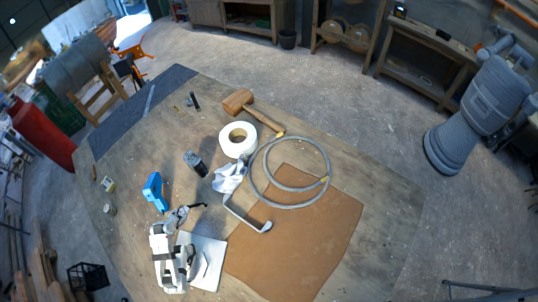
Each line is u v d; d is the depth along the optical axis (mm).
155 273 497
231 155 749
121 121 980
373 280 429
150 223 614
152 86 1151
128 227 601
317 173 691
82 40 1493
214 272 498
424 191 573
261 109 912
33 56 7555
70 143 1562
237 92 896
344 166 694
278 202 639
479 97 781
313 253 520
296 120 853
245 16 3387
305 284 461
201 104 977
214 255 533
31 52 7144
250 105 935
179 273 361
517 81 437
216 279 483
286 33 2755
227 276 497
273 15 2454
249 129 776
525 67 386
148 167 768
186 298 448
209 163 758
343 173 678
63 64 1329
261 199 639
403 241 483
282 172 706
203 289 470
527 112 428
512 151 1075
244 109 916
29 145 1663
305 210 612
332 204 610
